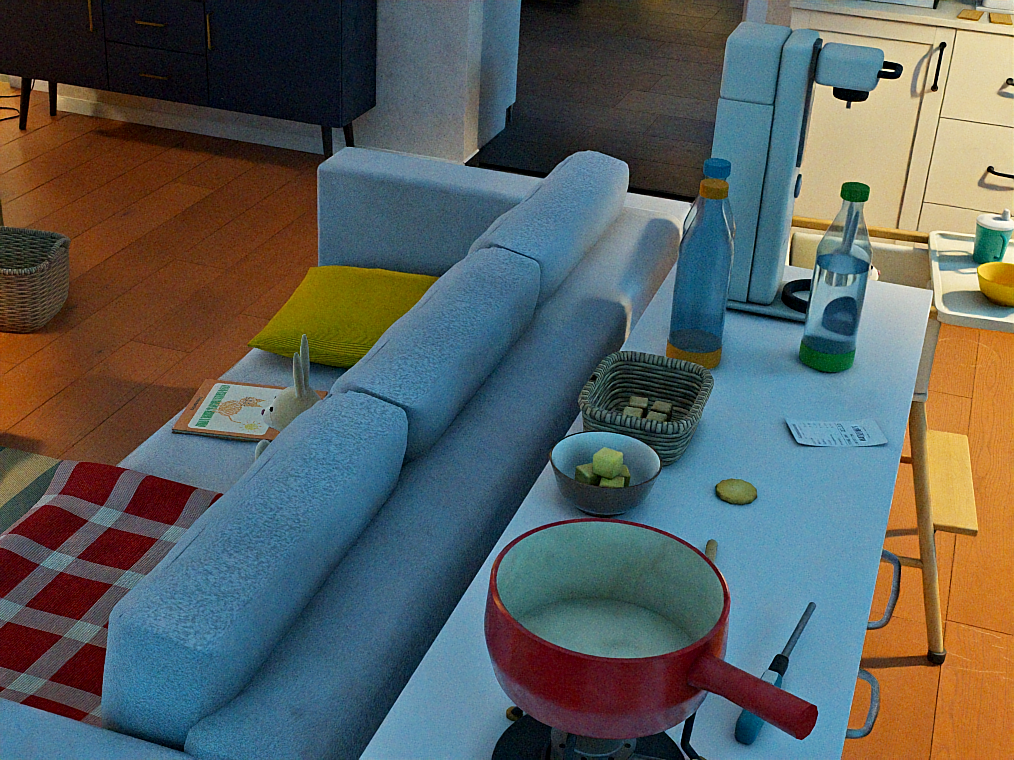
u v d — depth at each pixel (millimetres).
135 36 5201
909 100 4296
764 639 1612
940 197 4382
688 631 1377
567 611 1400
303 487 1822
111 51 5262
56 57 5352
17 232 4195
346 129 5358
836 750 1456
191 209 4957
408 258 3328
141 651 1563
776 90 2229
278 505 1779
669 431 1883
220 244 4695
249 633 1606
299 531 1746
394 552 1883
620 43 7285
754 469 1943
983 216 2886
